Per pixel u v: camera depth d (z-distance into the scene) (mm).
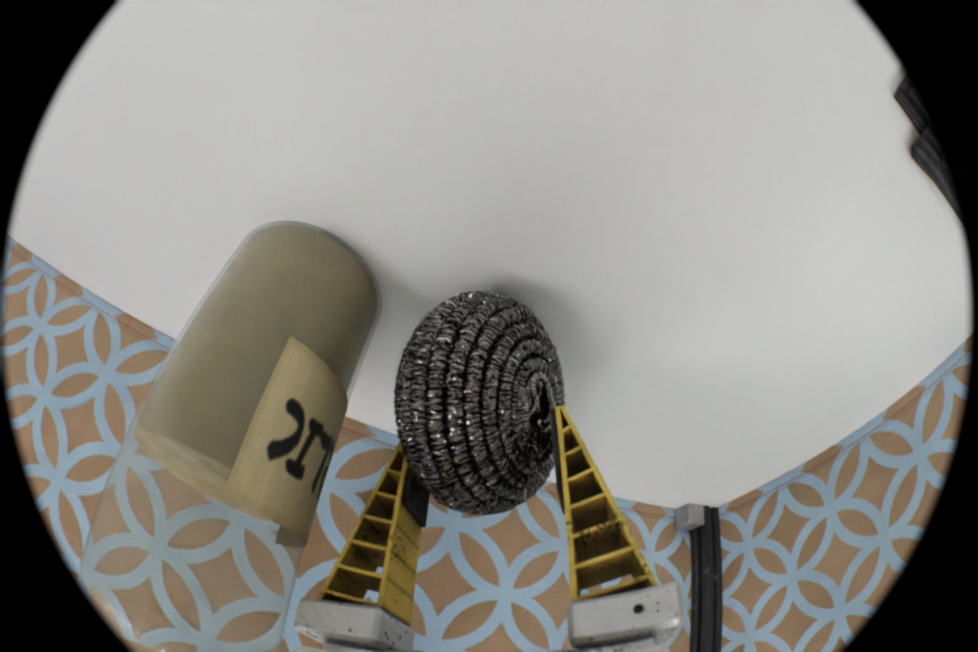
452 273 163
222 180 140
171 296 197
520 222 143
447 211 143
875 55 69
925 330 141
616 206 133
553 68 103
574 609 84
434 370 127
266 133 125
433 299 174
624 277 153
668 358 182
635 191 128
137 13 84
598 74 102
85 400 174
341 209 147
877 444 191
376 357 208
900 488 158
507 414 129
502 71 106
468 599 218
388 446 259
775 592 215
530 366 142
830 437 222
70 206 153
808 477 240
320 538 206
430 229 149
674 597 79
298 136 126
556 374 162
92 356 191
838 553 183
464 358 125
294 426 112
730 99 99
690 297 155
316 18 96
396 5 93
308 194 143
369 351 205
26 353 158
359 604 97
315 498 118
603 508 116
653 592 82
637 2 85
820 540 203
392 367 212
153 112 116
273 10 93
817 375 178
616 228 139
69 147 124
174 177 140
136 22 87
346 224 151
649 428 226
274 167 135
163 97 112
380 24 98
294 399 115
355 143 127
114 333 207
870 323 147
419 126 121
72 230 167
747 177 115
